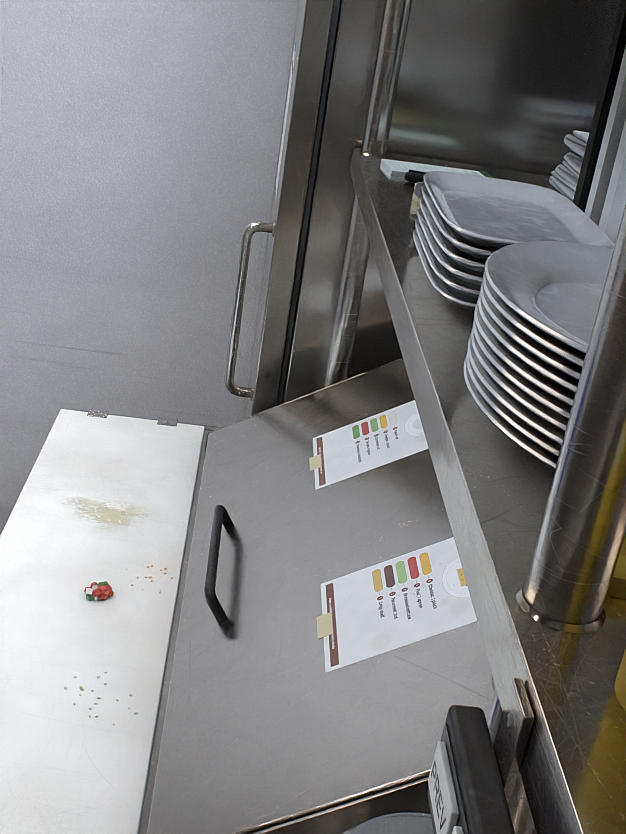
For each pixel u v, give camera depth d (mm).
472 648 1058
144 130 2406
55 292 2559
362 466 1497
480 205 1099
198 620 1307
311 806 952
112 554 1473
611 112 1345
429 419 797
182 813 1010
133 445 1787
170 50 2335
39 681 1208
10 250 2513
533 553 532
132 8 2297
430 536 1270
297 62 1707
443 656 1065
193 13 2304
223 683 1170
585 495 494
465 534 639
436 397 781
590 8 1671
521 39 1688
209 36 2325
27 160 2427
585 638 516
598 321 476
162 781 1063
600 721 459
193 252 2526
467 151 1760
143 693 1216
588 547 503
